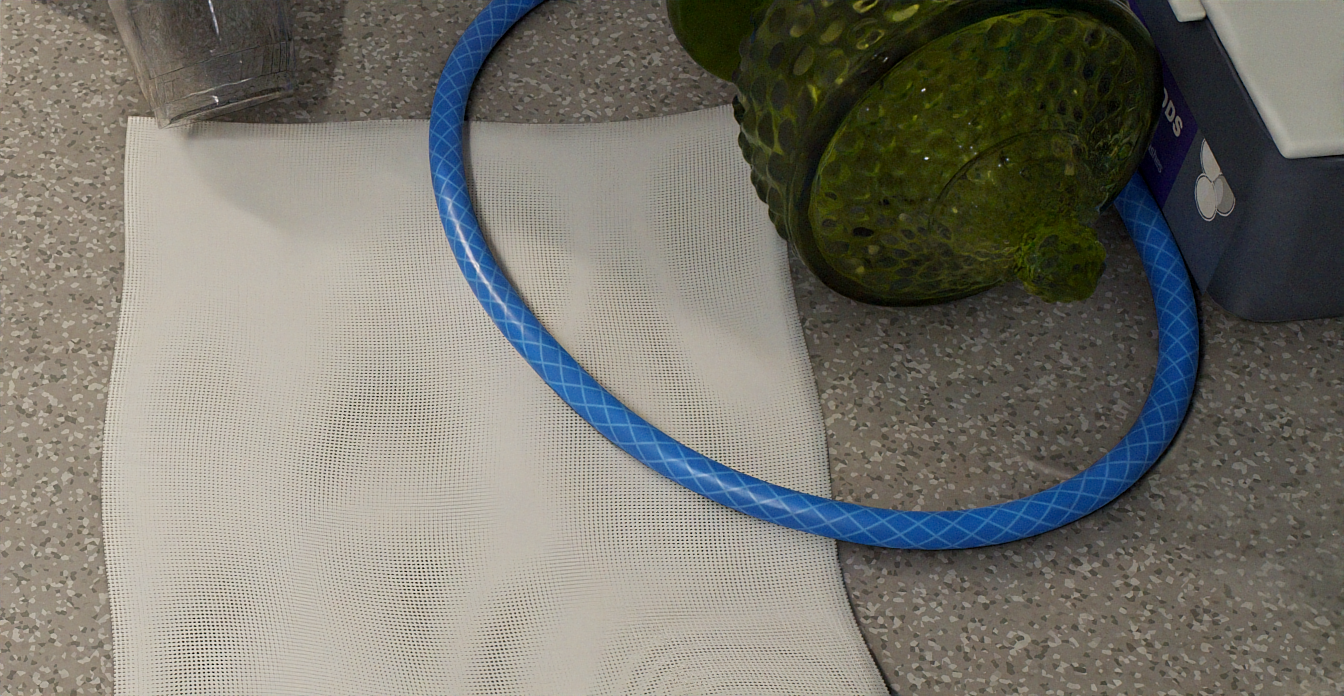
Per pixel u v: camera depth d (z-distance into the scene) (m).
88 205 1.090
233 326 1.042
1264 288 0.997
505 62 1.134
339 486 0.986
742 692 0.901
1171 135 1.032
